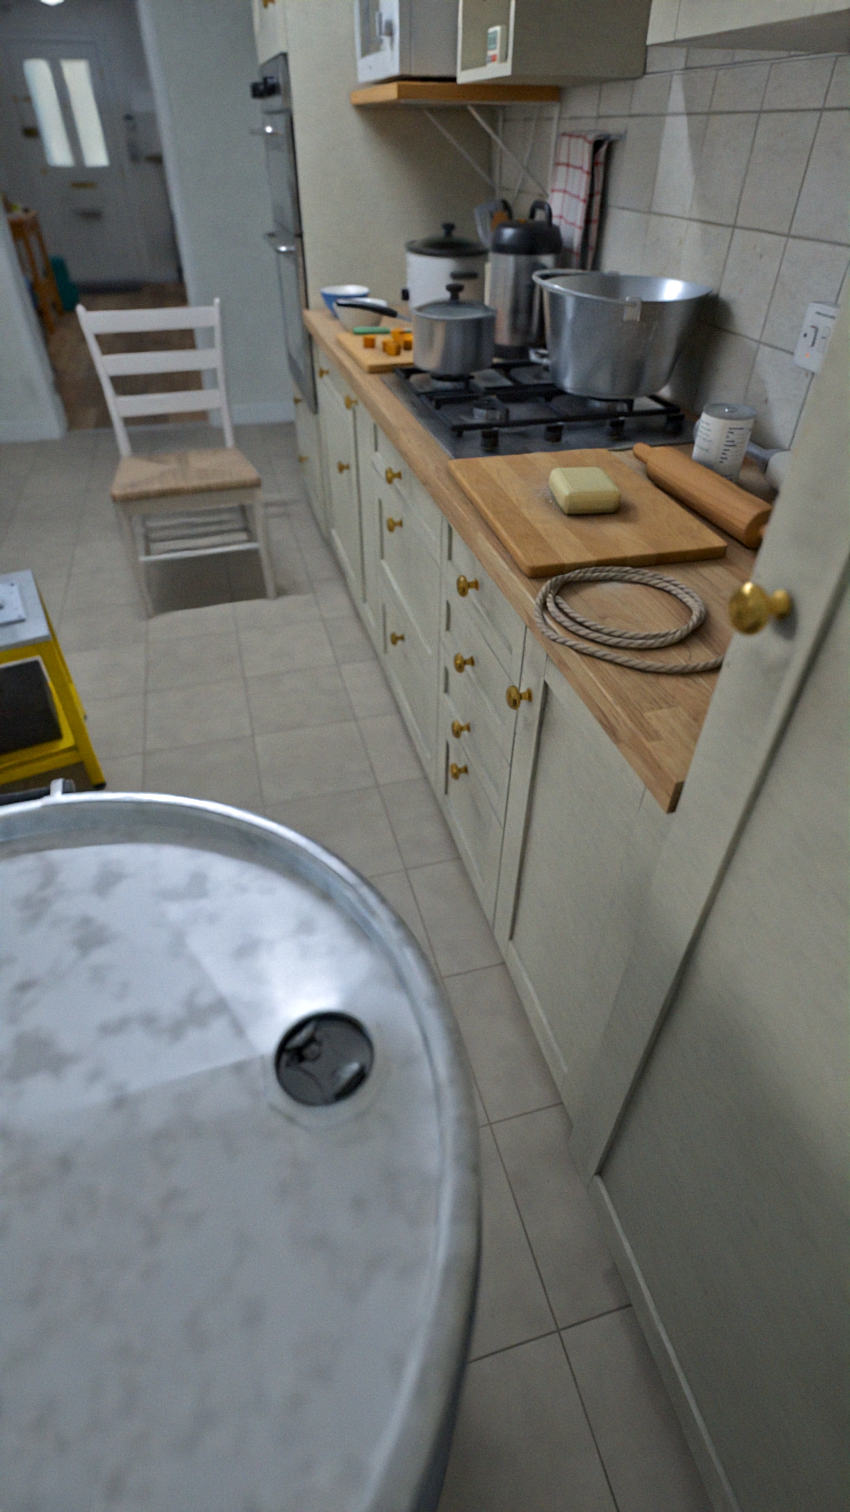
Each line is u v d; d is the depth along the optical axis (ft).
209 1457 1.165
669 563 3.102
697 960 2.199
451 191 7.218
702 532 3.211
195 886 2.048
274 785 6.424
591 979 3.228
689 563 3.110
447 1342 1.209
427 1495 1.254
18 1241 1.391
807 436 1.416
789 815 1.691
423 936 5.222
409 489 4.896
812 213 3.651
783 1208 1.983
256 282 12.981
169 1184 1.467
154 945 1.899
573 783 3.050
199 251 12.487
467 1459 3.162
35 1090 1.610
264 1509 1.121
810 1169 1.840
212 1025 1.729
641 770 2.240
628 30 4.554
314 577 9.435
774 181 3.847
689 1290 2.645
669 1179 2.649
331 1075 1.645
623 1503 3.063
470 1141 1.451
